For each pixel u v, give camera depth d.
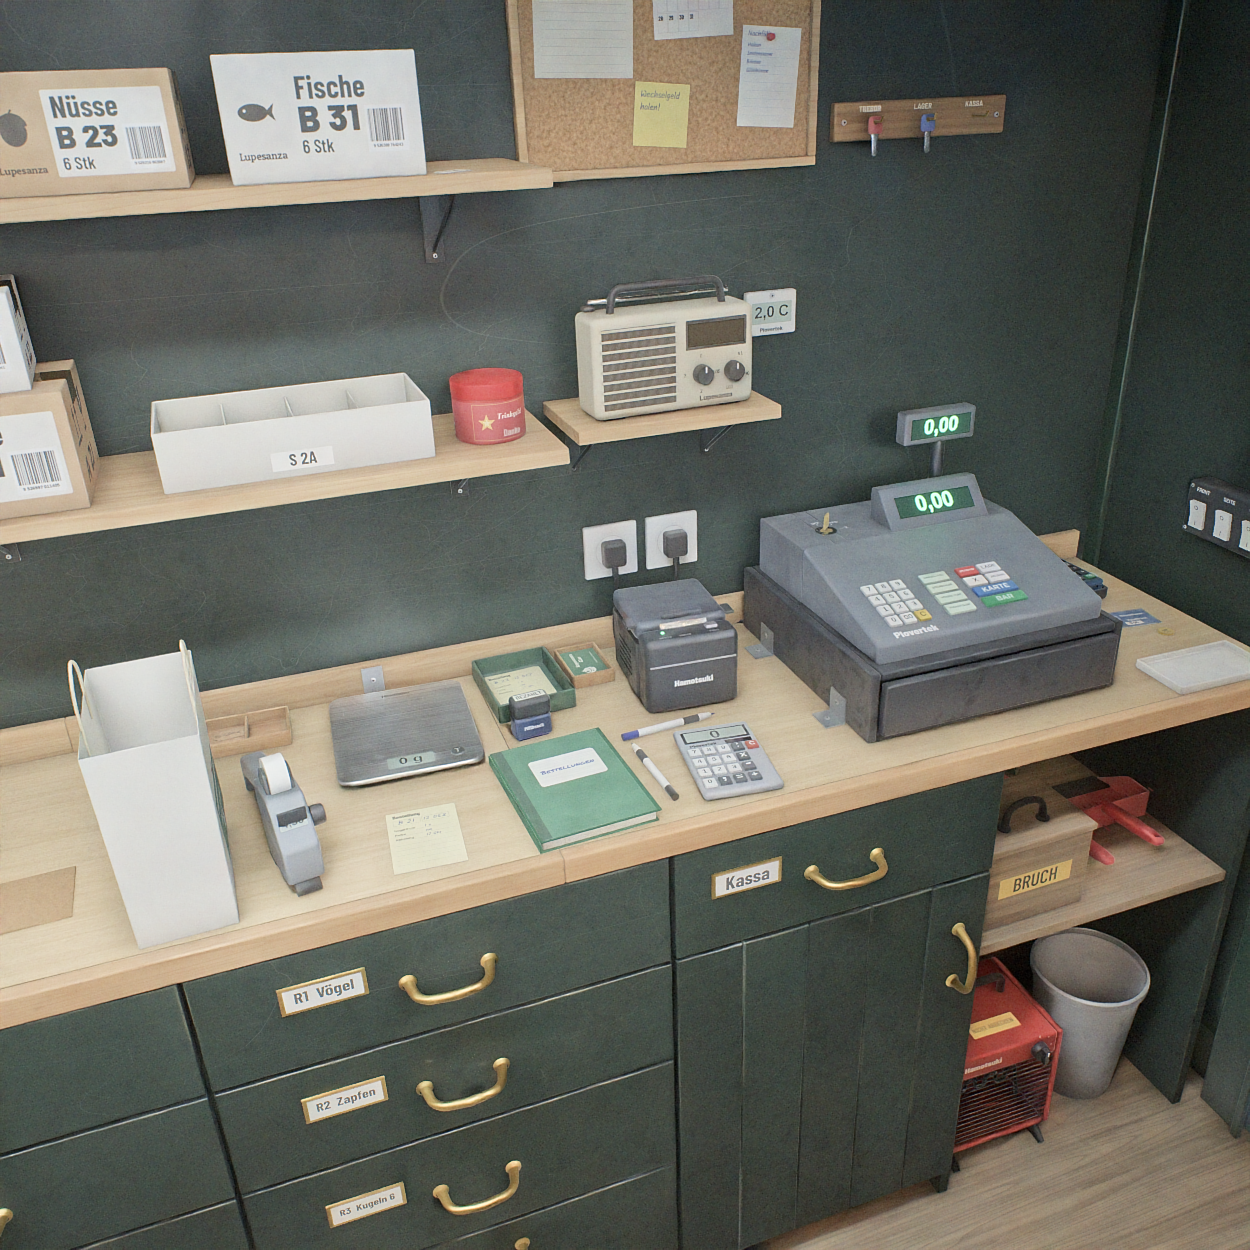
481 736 1.537
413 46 1.345
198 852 1.156
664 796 1.395
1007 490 1.930
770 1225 1.718
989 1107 1.975
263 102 1.130
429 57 1.356
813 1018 1.557
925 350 1.761
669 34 1.429
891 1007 1.605
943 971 1.613
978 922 1.595
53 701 1.514
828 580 1.554
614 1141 1.518
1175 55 1.669
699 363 1.481
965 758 1.450
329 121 1.156
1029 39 1.610
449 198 1.288
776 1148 1.646
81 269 1.320
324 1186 1.370
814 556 1.594
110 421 1.398
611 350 1.426
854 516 1.716
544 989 1.363
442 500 1.588
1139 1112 2.005
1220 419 1.720
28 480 1.202
